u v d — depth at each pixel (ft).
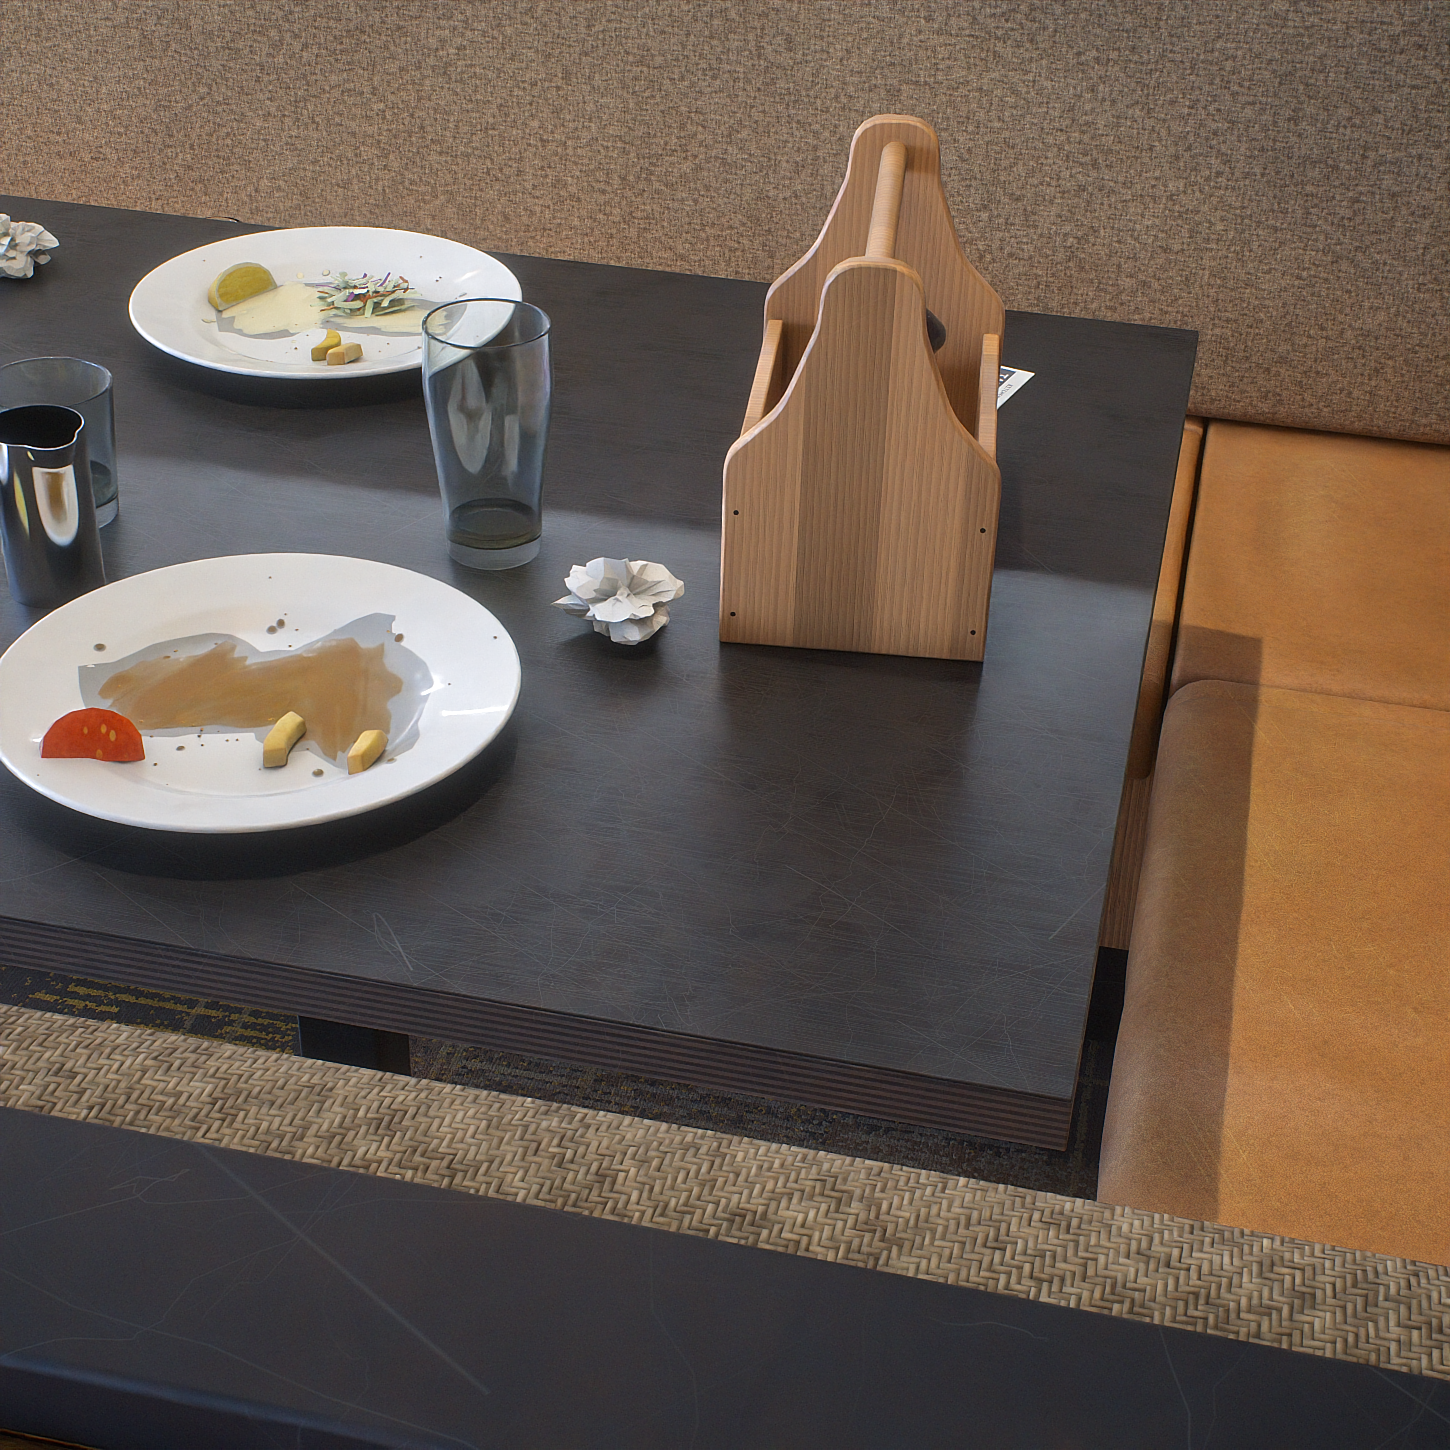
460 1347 1.070
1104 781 4.032
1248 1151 4.712
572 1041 3.495
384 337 5.511
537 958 3.576
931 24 7.082
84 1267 1.107
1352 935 5.329
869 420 4.119
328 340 5.395
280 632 4.340
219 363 5.207
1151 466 5.086
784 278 4.823
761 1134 6.803
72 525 4.373
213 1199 1.146
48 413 4.415
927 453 4.140
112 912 3.647
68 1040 1.305
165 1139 1.181
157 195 8.002
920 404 4.092
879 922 3.675
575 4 7.303
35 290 5.755
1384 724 6.092
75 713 3.908
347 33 7.523
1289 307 7.294
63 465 4.302
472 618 4.291
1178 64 6.974
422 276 5.786
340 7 7.483
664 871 3.776
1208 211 7.190
